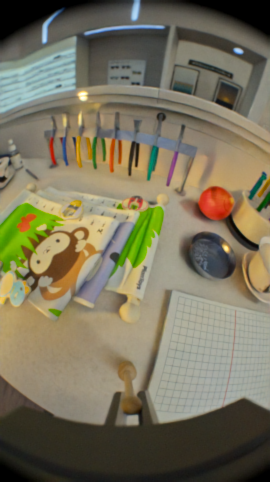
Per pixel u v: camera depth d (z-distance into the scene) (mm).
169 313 174
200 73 1331
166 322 167
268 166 229
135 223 234
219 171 300
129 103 229
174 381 129
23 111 236
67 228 228
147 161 345
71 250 205
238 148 236
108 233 213
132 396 57
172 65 850
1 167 244
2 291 157
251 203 224
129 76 1101
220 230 281
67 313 169
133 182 332
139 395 70
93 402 115
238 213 255
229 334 162
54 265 188
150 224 231
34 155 392
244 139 212
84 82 1152
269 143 179
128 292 169
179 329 164
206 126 227
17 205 240
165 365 140
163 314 184
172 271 219
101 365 142
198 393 120
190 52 1003
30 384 109
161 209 244
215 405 109
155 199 305
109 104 237
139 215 245
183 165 324
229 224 283
